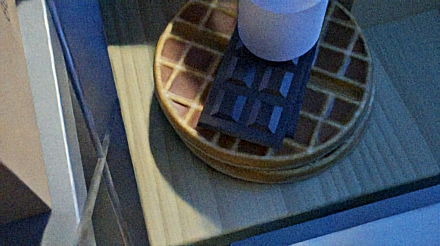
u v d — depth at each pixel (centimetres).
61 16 83.2
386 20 47.0
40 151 27.3
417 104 43.8
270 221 39.8
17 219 26.0
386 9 45.3
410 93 44.3
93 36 81.6
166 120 43.1
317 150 38.0
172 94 39.9
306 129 38.9
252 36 38.0
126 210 69.8
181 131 39.0
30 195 24.0
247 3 35.5
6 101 23.5
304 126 39.0
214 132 38.6
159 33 46.8
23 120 25.6
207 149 38.3
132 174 71.9
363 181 40.9
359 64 41.3
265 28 36.2
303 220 42.5
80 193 28.0
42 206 25.6
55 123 28.5
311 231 107.2
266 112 37.6
